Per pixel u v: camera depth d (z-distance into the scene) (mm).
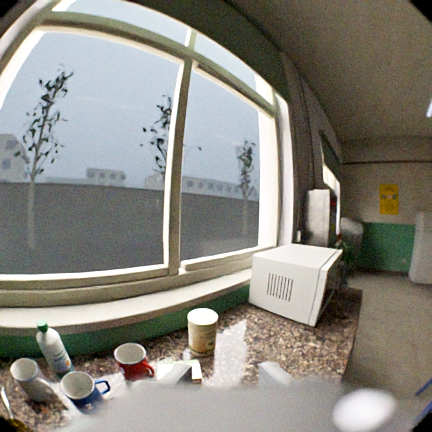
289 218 1232
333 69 1376
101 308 447
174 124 679
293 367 358
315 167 1654
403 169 2257
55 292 379
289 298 635
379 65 916
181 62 675
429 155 1632
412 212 2141
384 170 2650
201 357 433
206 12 564
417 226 1941
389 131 2219
